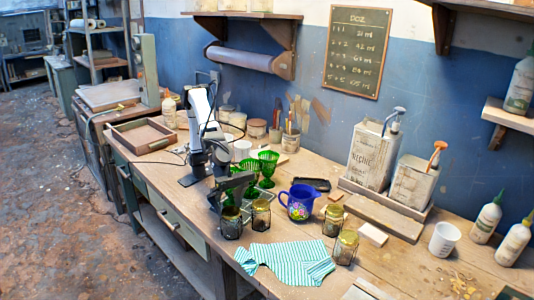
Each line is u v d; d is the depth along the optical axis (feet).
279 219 3.308
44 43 19.511
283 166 4.451
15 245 5.472
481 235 2.846
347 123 4.416
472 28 2.798
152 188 3.921
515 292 1.372
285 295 2.363
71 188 7.810
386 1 3.403
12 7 15.802
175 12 6.970
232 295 3.646
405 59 3.481
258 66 4.768
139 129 5.427
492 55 2.734
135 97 6.872
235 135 5.440
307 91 4.786
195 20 5.186
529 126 1.990
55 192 7.542
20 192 7.313
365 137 3.467
